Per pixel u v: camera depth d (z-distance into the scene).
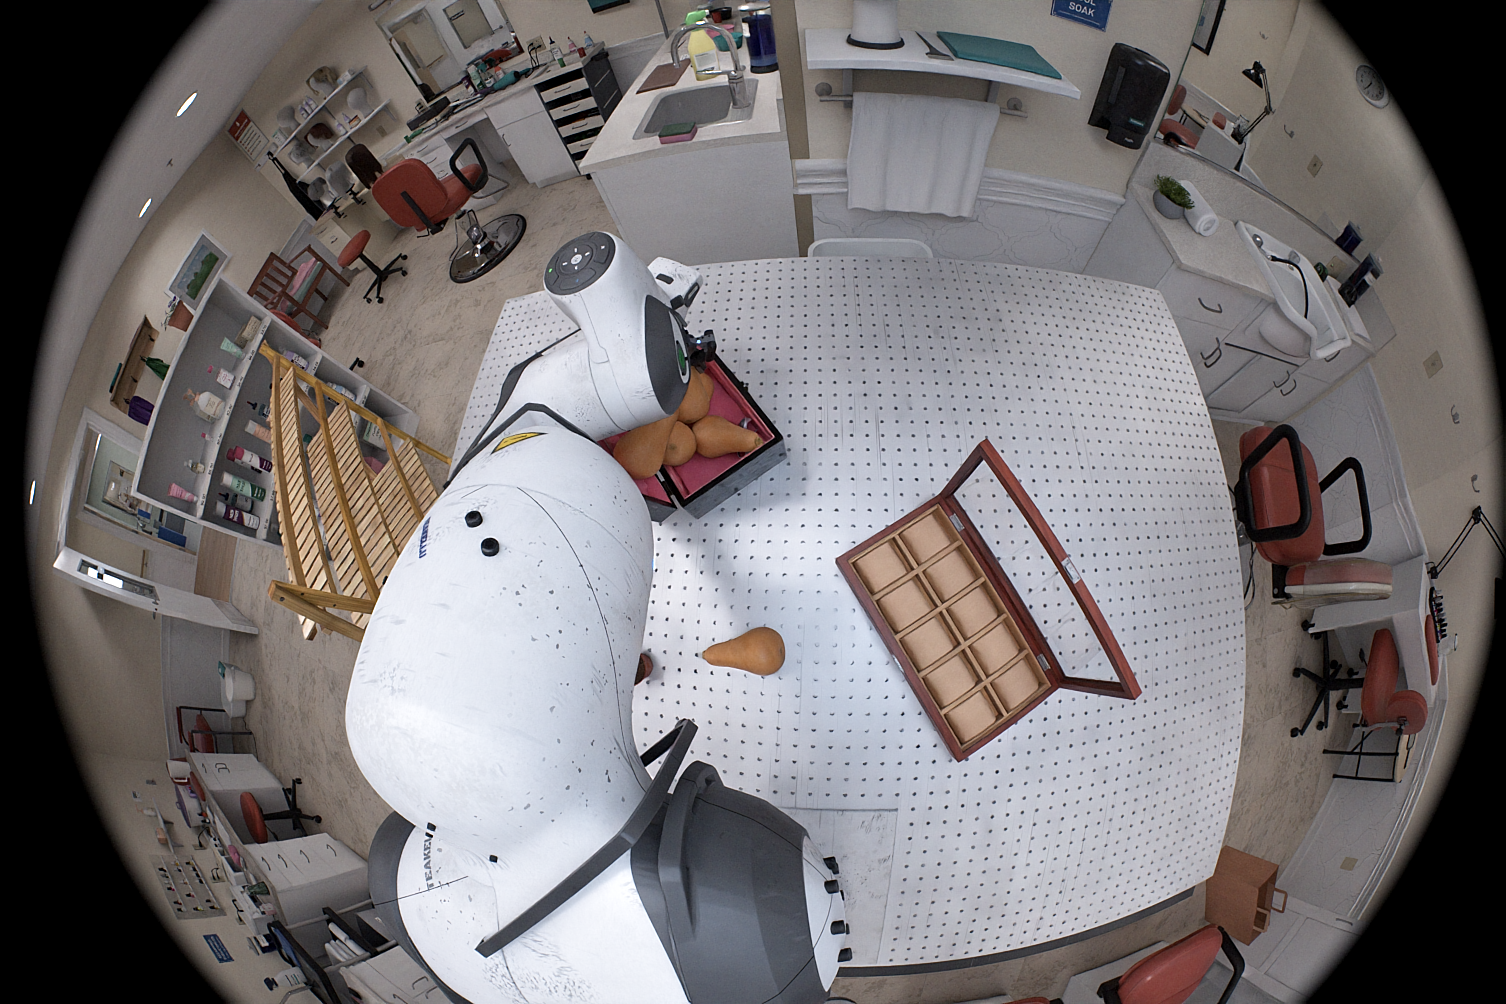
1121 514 0.596
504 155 2.405
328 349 2.501
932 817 0.507
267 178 1.612
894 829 0.501
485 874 0.092
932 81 0.711
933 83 0.715
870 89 0.763
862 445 0.693
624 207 1.151
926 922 0.445
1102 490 0.613
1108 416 0.648
